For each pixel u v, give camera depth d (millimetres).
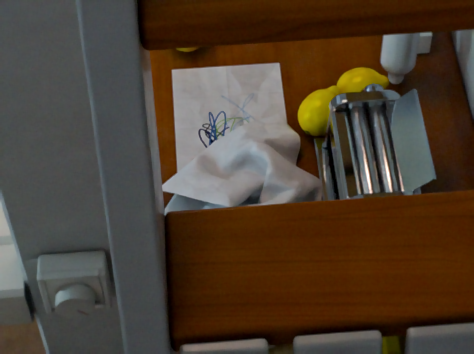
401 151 1582
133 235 740
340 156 1588
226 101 1780
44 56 1013
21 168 1134
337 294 834
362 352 811
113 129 685
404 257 852
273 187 1625
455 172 1693
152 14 653
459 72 1812
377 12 657
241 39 666
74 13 975
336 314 824
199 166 1665
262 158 1642
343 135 1609
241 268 848
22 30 986
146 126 688
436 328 813
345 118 1628
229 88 1796
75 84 1044
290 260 852
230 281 842
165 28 654
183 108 1772
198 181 1629
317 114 1693
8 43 997
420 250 856
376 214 876
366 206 880
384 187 1556
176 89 1796
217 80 1806
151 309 784
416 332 810
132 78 663
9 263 1315
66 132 1096
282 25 659
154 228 739
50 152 1118
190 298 833
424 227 868
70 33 993
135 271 760
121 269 758
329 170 1681
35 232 1222
